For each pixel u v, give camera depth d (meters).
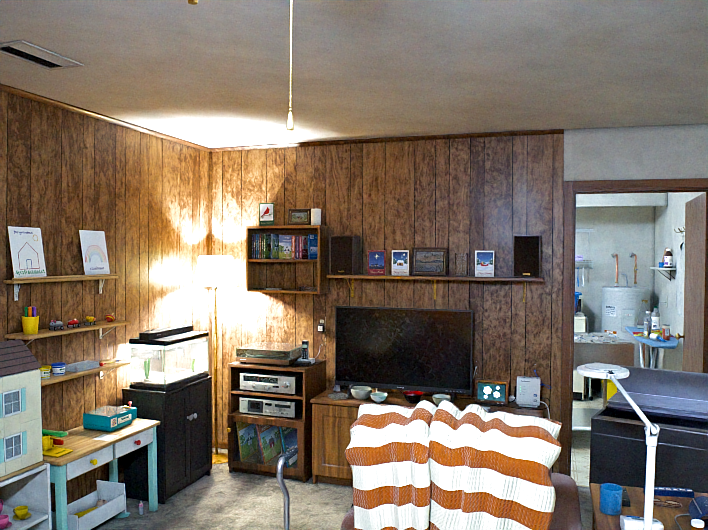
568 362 4.051
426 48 2.476
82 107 3.473
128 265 3.958
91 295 3.632
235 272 4.826
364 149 4.478
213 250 4.885
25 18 2.123
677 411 3.074
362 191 4.490
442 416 1.874
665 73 2.743
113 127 3.795
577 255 7.031
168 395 3.789
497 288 4.197
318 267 4.396
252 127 4.062
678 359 5.561
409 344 4.124
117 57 2.583
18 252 3.082
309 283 4.631
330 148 4.561
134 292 4.019
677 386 3.312
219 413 4.894
